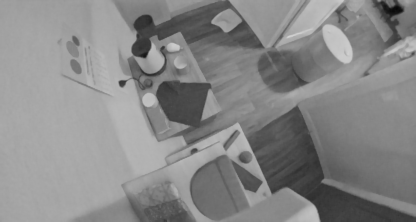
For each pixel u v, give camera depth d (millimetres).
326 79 1809
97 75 455
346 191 1101
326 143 1434
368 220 600
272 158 1661
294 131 1705
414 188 331
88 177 247
